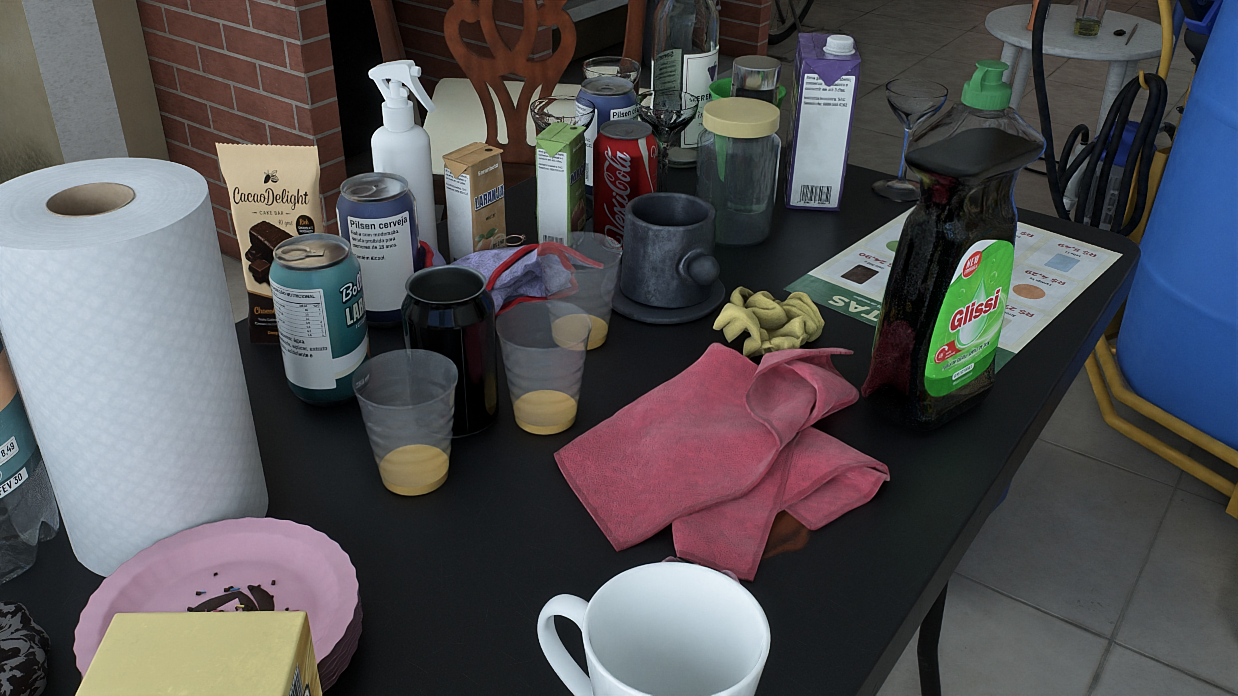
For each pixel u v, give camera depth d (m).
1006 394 0.864
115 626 0.442
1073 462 1.999
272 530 0.658
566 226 1.034
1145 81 1.963
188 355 0.611
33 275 0.554
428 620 0.645
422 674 0.610
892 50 4.224
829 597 0.668
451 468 0.769
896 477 0.771
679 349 0.912
